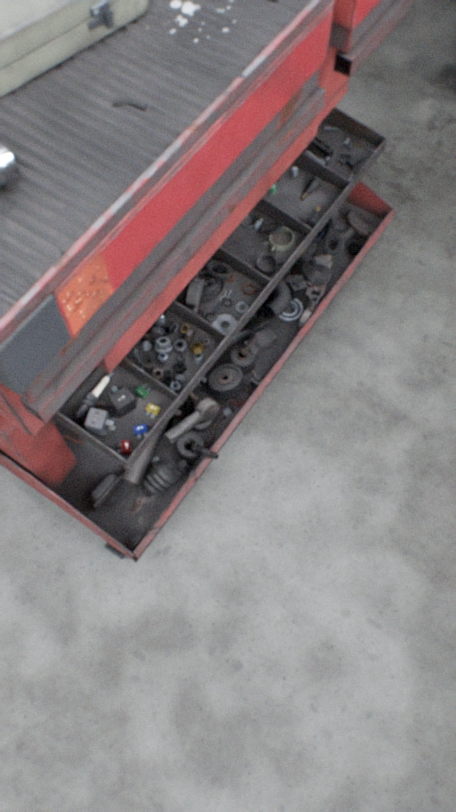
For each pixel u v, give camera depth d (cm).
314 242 128.6
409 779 104.1
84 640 113.3
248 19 54.8
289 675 110.6
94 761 105.6
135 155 48.7
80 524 121.7
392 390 132.4
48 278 43.5
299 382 133.4
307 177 112.7
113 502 108.6
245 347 115.1
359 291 142.4
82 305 48.6
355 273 144.4
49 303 44.4
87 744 106.6
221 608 115.2
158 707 108.8
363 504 122.7
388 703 108.6
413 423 129.4
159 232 52.7
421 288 142.6
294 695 109.3
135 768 105.1
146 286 55.6
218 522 121.6
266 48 52.5
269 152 61.7
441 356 135.6
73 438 112.9
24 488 124.7
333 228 131.7
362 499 123.1
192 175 52.3
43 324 45.1
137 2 53.4
